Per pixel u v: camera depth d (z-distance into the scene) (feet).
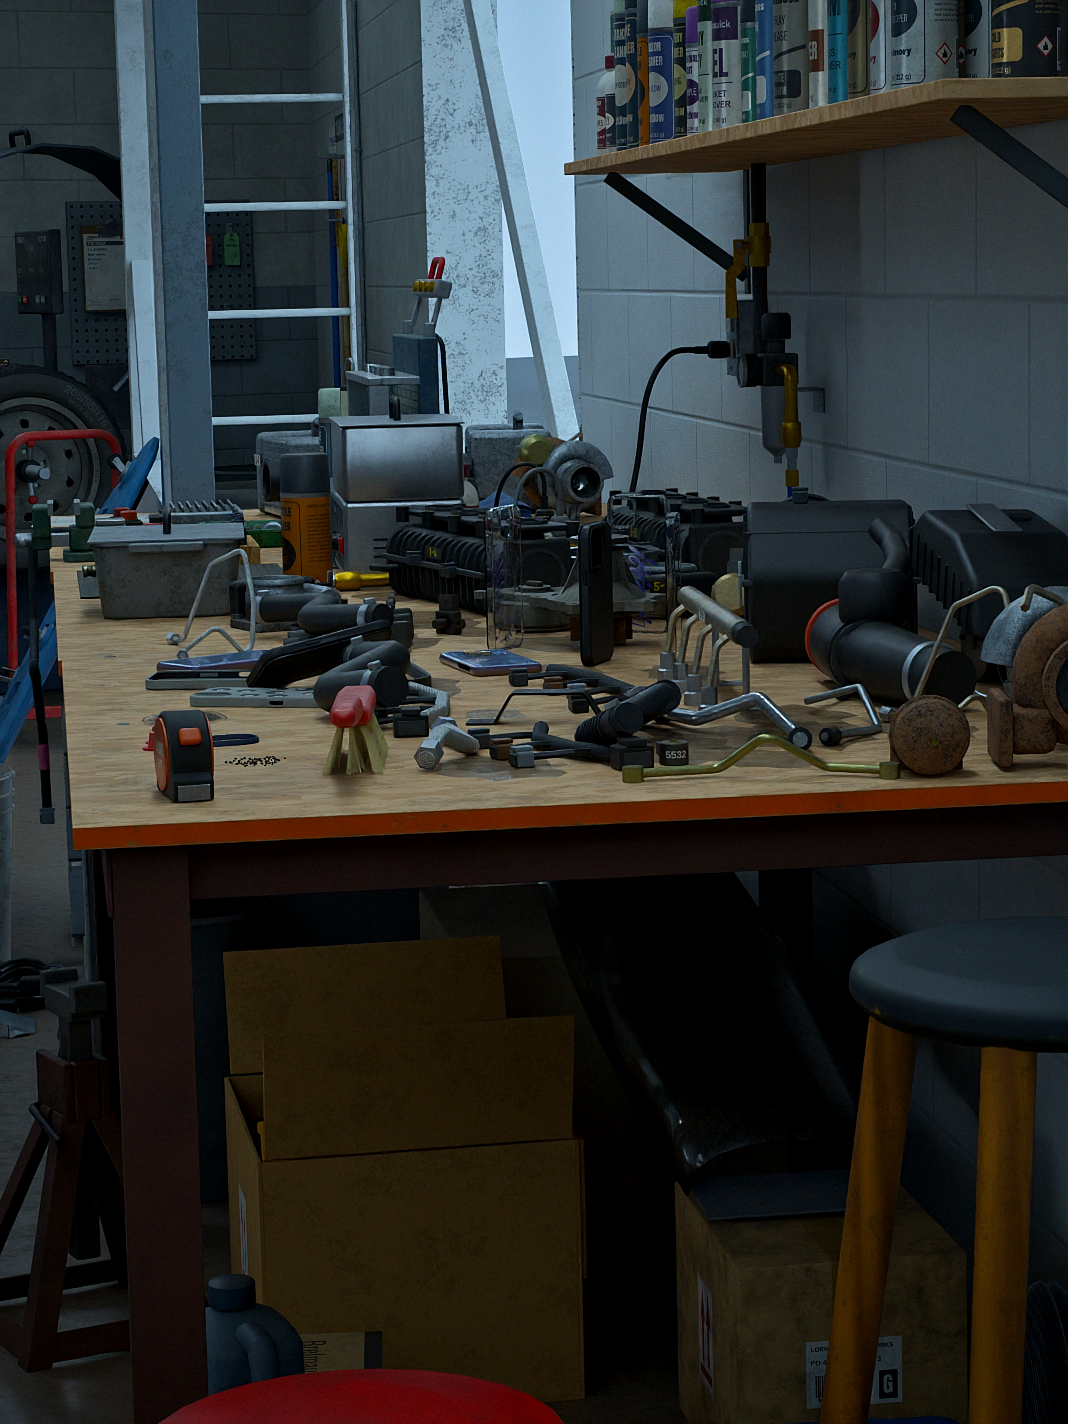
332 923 15.366
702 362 17.300
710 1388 11.363
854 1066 14.619
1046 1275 11.857
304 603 12.747
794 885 14.901
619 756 9.304
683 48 13.700
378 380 15.921
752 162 14.770
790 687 11.065
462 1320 11.974
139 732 10.340
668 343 18.213
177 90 19.919
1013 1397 7.783
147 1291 8.867
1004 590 9.944
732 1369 10.971
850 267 14.068
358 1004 13.172
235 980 13.111
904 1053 8.387
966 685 10.310
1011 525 10.906
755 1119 11.590
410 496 14.880
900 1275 10.913
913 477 13.193
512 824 8.755
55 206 39.572
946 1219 13.186
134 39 28.337
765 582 11.613
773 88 12.152
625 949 13.059
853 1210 8.489
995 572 10.608
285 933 15.338
